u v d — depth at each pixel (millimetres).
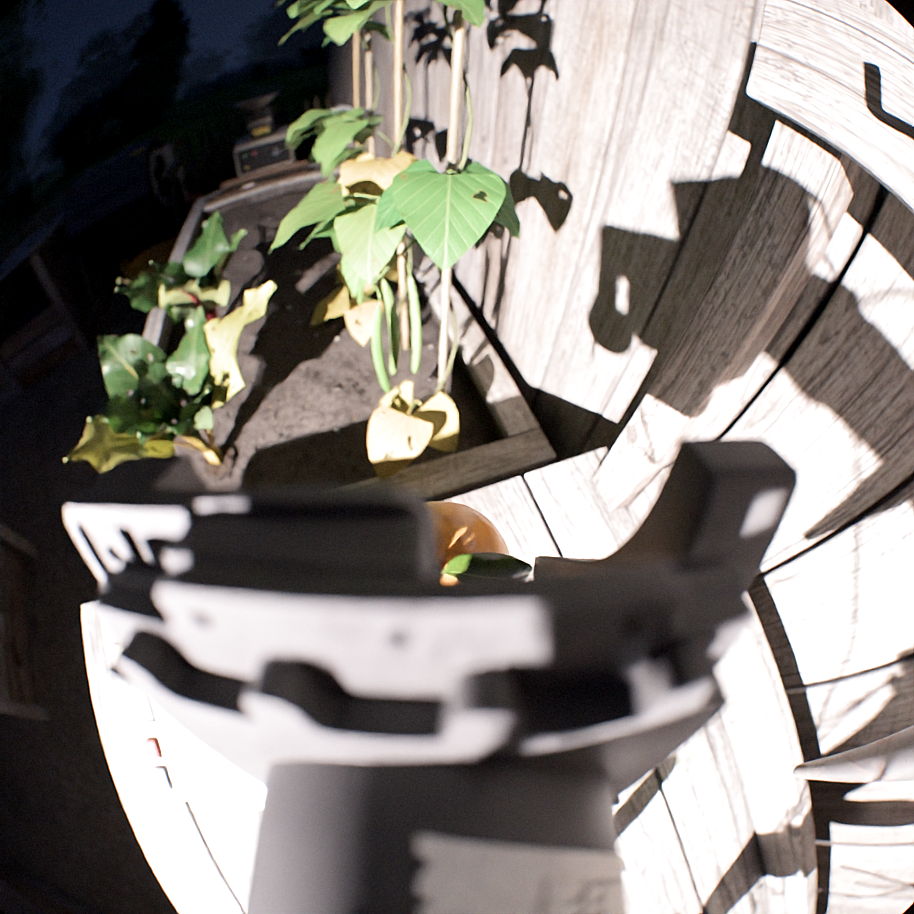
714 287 200
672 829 233
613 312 452
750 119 157
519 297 670
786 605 286
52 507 1228
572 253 483
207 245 678
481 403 756
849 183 85
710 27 113
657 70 201
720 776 259
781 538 290
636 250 370
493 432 727
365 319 681
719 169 219
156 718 248
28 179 5281
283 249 1047
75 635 968
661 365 403
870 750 60
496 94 456
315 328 850
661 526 59
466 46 435
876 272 128
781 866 135
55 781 570
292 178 1278
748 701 256
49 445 1403
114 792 672
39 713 685
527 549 393
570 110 342
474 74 469
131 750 240
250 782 225
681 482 53
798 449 255
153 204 1371
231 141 1785
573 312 534
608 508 413
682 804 248
